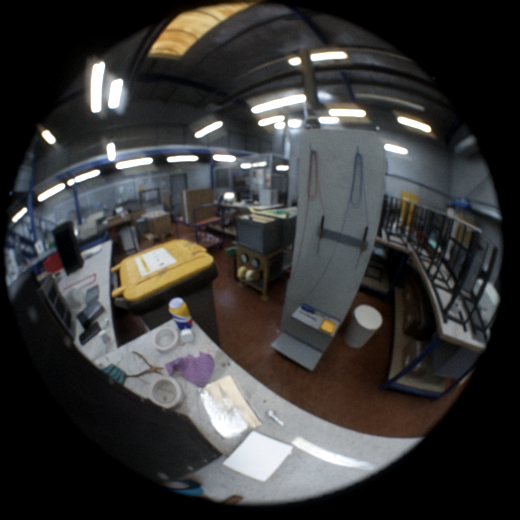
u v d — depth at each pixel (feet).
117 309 4.348
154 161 18.692
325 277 2.782
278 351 3.988
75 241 2.475
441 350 1.109
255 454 0.409
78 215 8.225
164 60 4.860
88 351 0.901
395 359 2.400
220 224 13.161
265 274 5.603
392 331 3.790
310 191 2.431
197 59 6.559
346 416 1.783
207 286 2.688
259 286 6.112
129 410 0.224
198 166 25.319
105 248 4.010
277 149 26.928
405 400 1.276
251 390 1.052
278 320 5.113
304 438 0.554
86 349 0.907
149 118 14.415
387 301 5.267
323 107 14.615
